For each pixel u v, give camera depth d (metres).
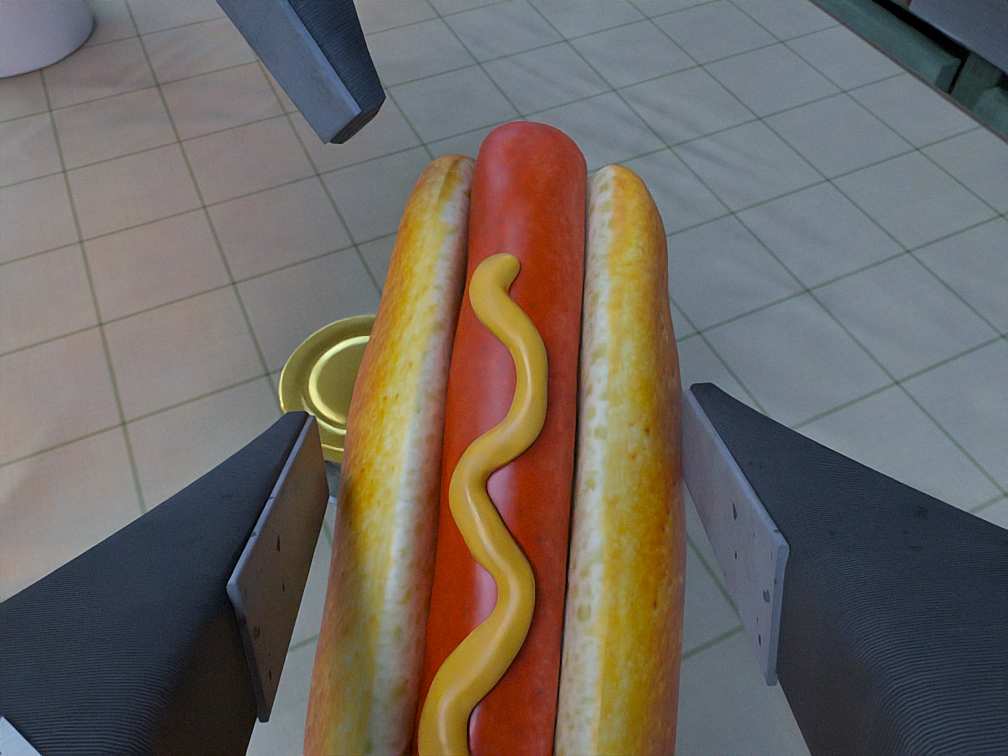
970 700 0.065
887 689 0.069
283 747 0.256
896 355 0.353
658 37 0.509
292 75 0.109
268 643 0.097
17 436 0.327
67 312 0.368
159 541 0.095
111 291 0.376
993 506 0.308
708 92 0.472
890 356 0.352
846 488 0.097
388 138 0.446
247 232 0.400
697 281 0.380
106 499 0.310
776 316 0.366
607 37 0.509
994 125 0.563
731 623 0.280
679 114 0.459
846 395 0.339
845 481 0.098
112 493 0.311
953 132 0.449
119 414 0.334
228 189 0.420
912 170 0.429
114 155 0.437
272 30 0.105
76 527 0.303
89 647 0.078
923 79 0.480
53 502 0.309
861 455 0.322
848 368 0.348
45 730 0.068
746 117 0.458
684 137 0.447
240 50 0.500
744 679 0.269
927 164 0.432
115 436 0.327
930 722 0.065
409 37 0.509
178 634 0.080
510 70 0.487
